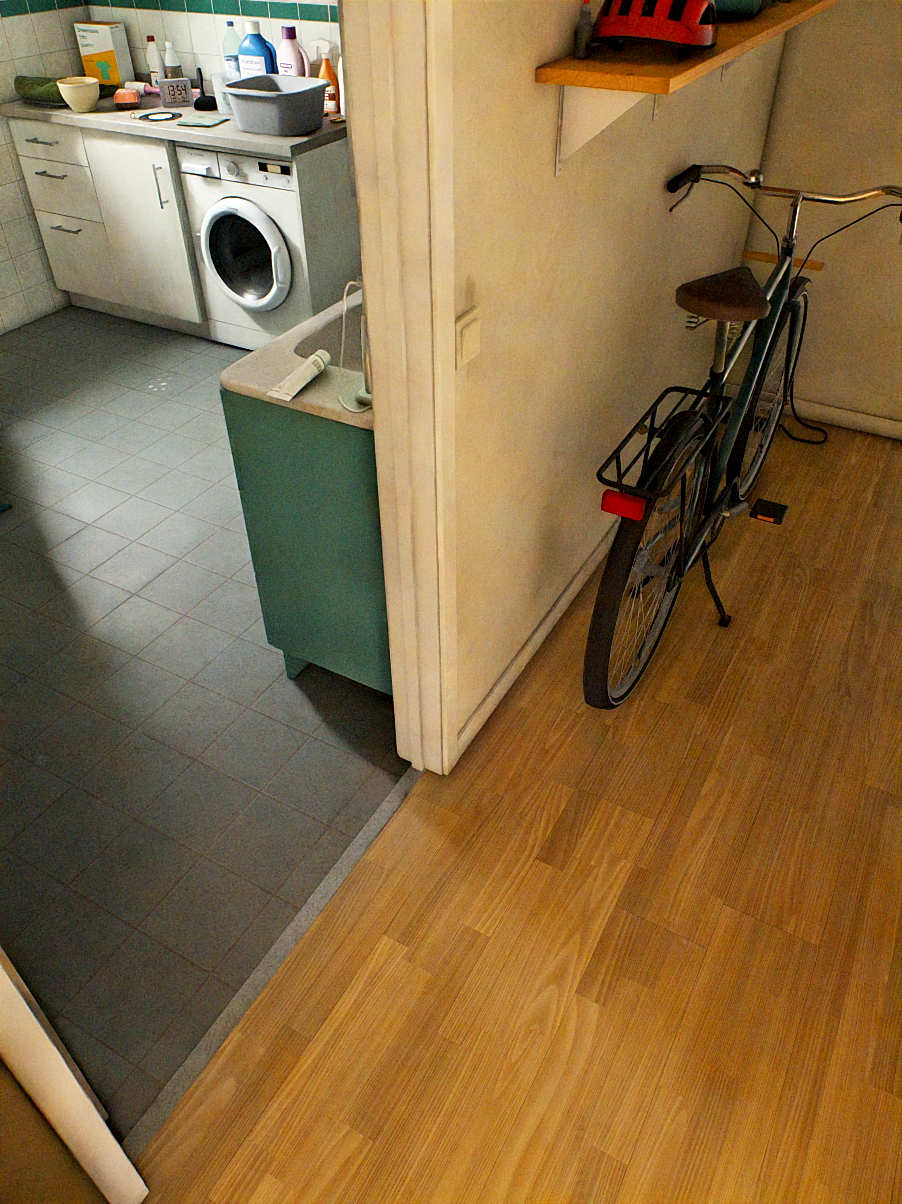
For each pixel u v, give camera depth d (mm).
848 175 2946
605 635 1809
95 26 3916
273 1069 1608
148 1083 1591
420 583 1773
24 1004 1047
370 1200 1449
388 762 2156
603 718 2261
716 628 2523
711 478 2302
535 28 1415
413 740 2077
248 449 1935
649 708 2287
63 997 1714
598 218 1900
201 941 1801
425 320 1414
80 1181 1295
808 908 1846
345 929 1818
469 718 2173
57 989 1726
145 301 4082
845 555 2783
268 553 2111
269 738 2219
